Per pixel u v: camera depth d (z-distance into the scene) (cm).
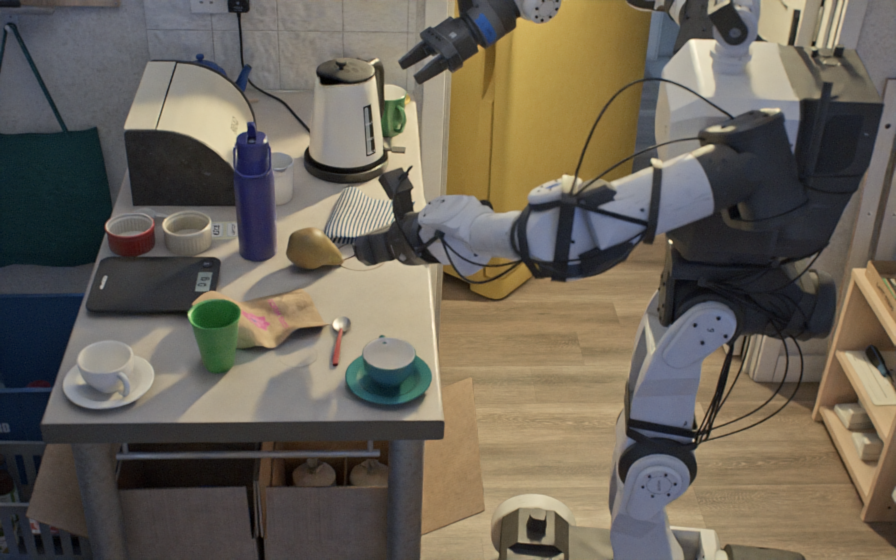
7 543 269.8
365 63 240.7
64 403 183.7
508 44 318.9
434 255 184.7
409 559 204.5
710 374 340.5
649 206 155.4
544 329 356.1
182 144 226.1
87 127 283.1
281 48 273.2
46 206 289.9
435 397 187.7
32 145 281.3
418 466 192.8
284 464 252.3
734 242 182.2
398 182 189.6
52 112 280.4
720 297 192.7
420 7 270.0
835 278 320.1
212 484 255.4
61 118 278.3
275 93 278.2
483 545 282.9
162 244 222.3
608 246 156.6
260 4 266.9
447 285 374.0
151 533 208.8
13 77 274.9
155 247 221.4
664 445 210.0
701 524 290.9
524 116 336.7
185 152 227.1
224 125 238.7
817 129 166.5
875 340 309.6
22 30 268.4
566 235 157.2
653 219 155.0
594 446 313.4
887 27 278.7
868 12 276.2
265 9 267.7
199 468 252.5
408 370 185.6
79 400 182.2
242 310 202.3
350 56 275.2
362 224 229.5
